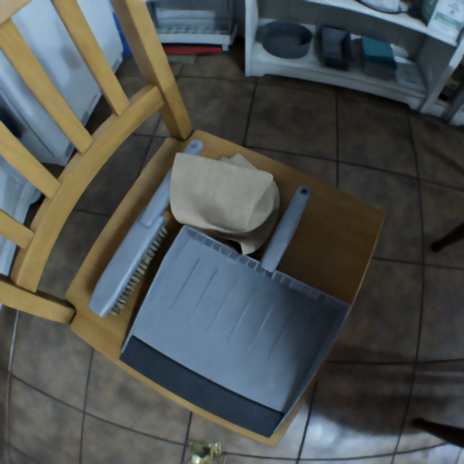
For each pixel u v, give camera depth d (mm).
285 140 1059
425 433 652
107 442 678
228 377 375
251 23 948
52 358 778
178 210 417
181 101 468
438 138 1075
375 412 707
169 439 694
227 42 1184
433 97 1023
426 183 992
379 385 741
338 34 1129
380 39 1100
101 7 877
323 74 1104
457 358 745
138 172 1022
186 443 692
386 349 783
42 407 706
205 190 398
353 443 671
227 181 402
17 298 300
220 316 409
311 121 1092
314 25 1133
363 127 1085
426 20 753
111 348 393
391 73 1096
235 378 375
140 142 1069
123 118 398
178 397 368
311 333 397
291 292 420
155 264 442
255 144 1053
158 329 401
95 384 754
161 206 402
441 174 1008
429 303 828
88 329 403
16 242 304
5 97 644
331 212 468
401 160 1029
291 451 675
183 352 389
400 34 1033
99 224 950
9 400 699
